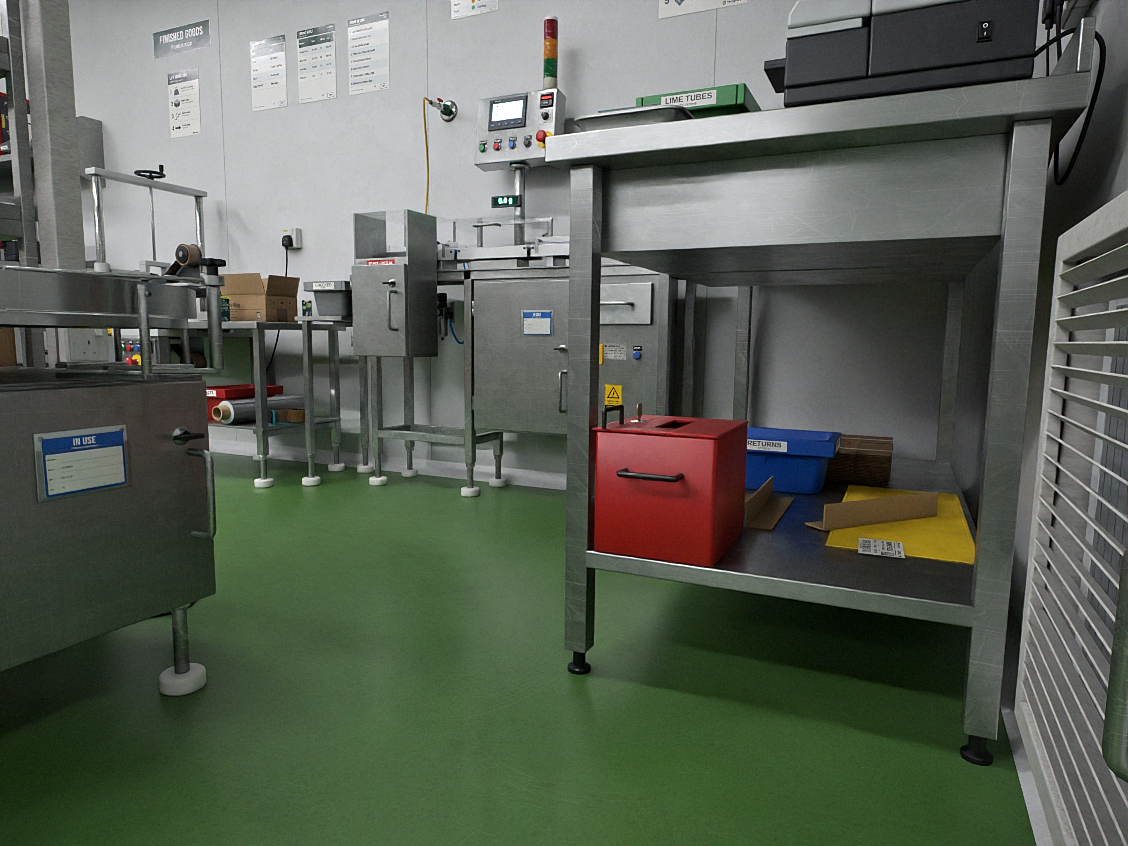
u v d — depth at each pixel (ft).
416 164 9.620
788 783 3.074
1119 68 3.008
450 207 9.467
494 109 8.508
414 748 3.304
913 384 7.364
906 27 3.002
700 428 3.861
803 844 2.702
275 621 4.753
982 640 3.163
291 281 9.488
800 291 7.733
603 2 8.317
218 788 2.995
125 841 2.676
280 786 3.014
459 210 9.414
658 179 3.742
